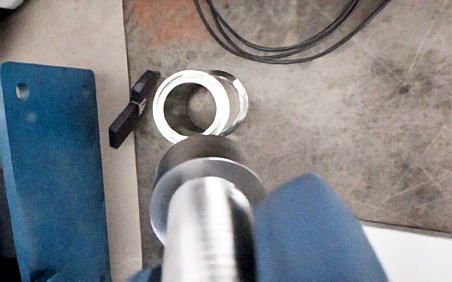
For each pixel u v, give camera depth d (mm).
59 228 289
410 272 225
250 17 254
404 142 222
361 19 216
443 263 213
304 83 247
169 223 70
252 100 270
